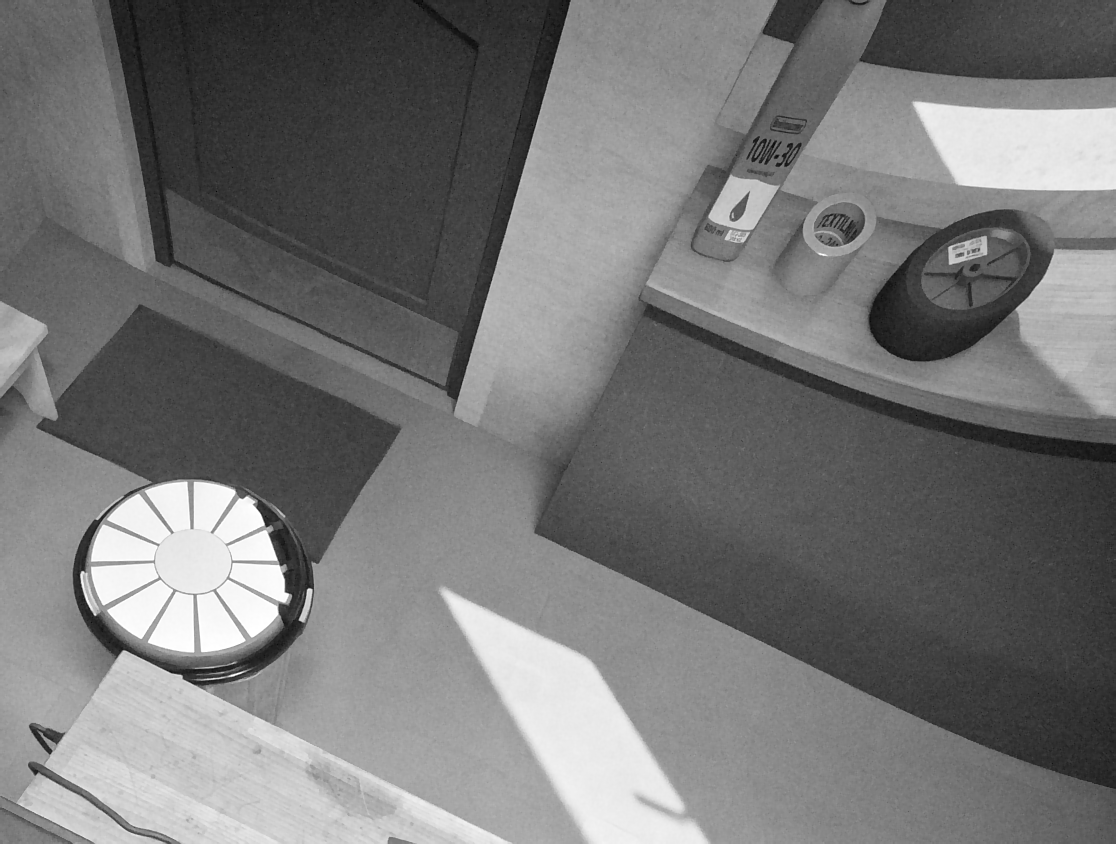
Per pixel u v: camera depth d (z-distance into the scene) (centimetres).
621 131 144.2
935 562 158.2
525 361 184.8
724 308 134.3
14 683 172.3
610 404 159.3
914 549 157.5
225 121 179.5
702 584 189.0
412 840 73.2
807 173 140.4
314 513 193.2
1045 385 132.9
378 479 199.1
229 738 74.4
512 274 168.9
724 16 134.0
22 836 48.9
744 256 137.8
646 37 137.3
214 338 206.7
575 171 150.2
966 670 176.8
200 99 179.3
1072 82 141.9
